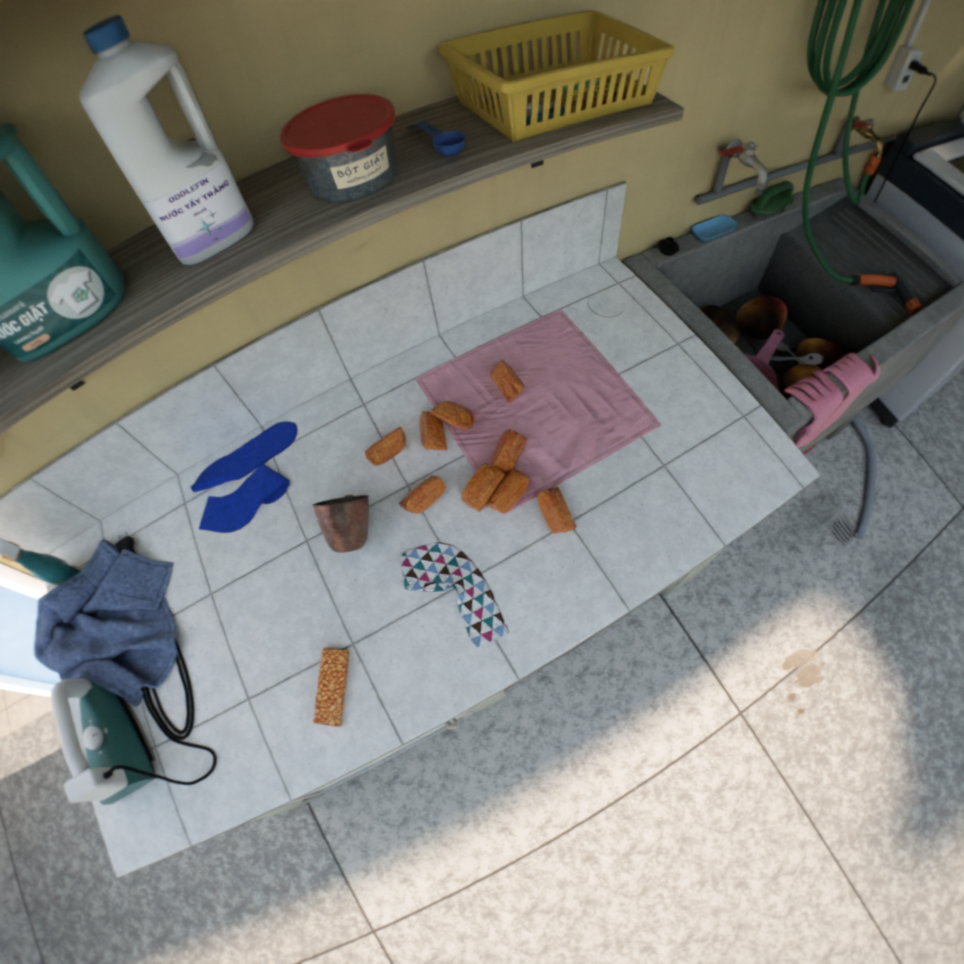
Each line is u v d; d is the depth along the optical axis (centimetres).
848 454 176.0
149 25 39.8
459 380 100.7
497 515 88.5
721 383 97.3
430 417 93.6
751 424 93.1
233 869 129.1
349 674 78.4
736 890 119.8
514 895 124.7
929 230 123.9
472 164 57.1
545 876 126.6
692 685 147.1
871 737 134.0
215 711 76.4
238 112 53.3
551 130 59.4
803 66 88.5
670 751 139.3
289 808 126.6
